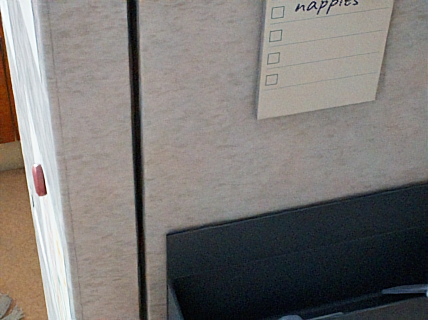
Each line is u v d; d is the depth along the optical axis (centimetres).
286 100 61.2
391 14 59.7
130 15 56.0
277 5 55.6
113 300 71.2
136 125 62.0
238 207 68.0
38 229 124.7
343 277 77.6
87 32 53.6
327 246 73.9
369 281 79.2
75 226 64.3
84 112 57.6
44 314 220.8
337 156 67.5
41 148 74.4
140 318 76.7
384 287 80.5
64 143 58.9
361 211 72.2
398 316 70.8
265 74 59.1
